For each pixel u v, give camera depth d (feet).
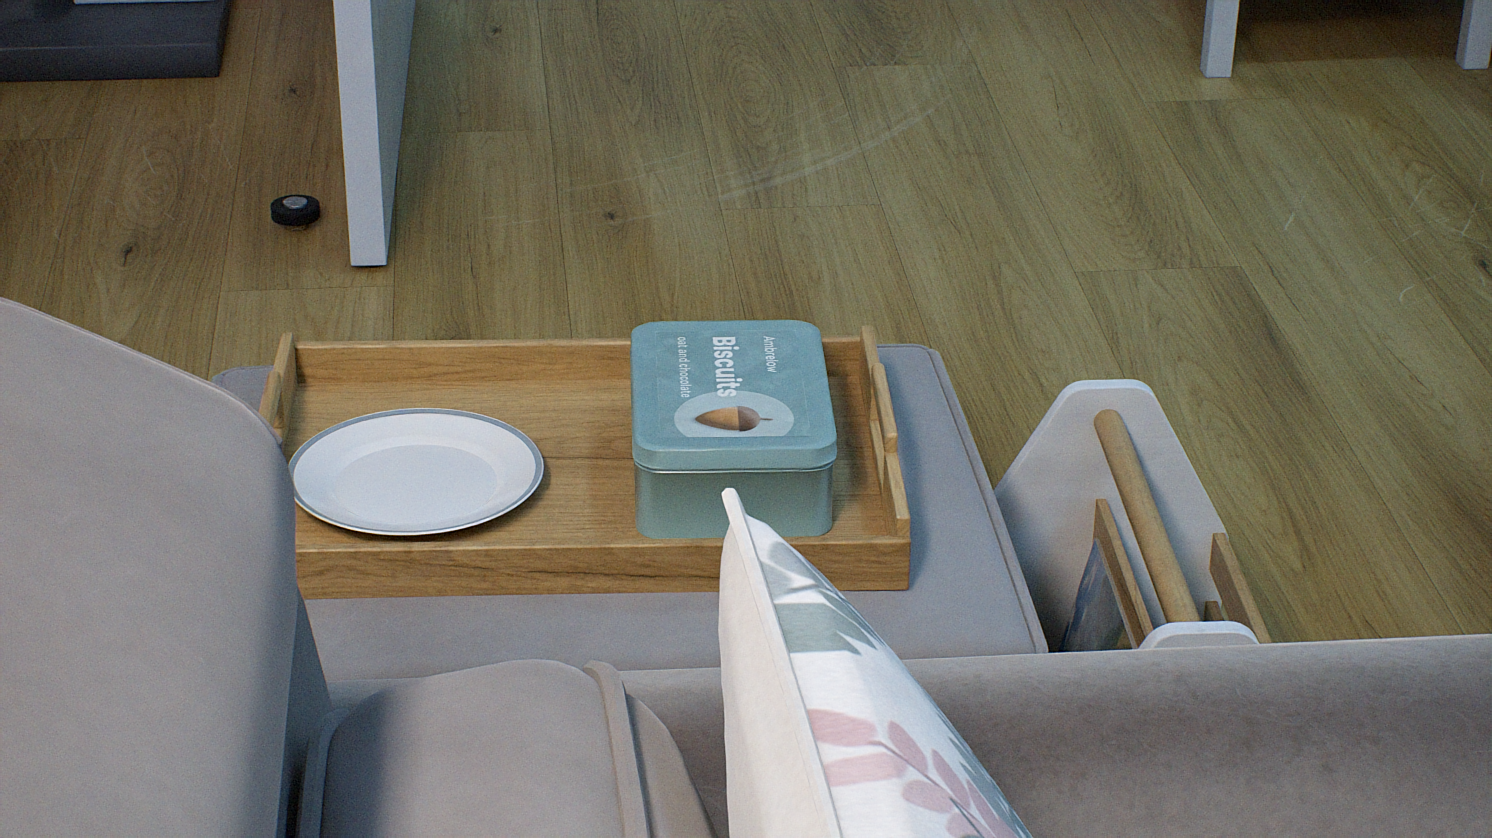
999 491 7.122
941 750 3.174
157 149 11.312
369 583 5.720
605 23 12.636
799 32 12.554
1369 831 4.249
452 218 10.745
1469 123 11.652
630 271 10.340
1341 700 4.383
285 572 3.122
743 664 3.259
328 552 5.679
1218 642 6.005
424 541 5.896
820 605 3.302
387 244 10.379
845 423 6.371
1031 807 4.223
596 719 3.433
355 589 5.725
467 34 12.497
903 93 11.916
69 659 2.676
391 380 6.530
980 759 4.260
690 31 12.555
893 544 5.727
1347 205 10.911
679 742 4.256
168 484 3.028
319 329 9.897
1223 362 9.725
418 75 12.055
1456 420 9.364
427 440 6.239
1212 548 7.218
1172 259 10.466
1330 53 12.358
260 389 6.572
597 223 10.715
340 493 6.039
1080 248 10.547
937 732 3.217
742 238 10.605
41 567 2.775
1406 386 9.577
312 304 10.074
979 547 5.952
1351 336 9.910
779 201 10.911
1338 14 12.792
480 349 6.499
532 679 3.469
